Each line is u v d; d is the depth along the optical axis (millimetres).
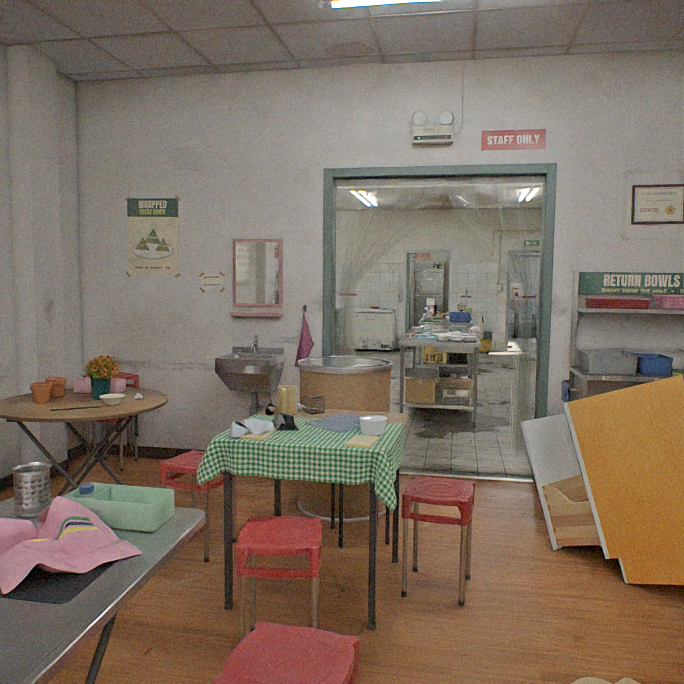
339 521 3236
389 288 12957
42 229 4163
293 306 4554
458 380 6523
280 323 4584
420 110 4262
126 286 4788
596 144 4072
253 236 4563
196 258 4661
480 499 3994
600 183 4089
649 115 3996
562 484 3370
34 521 1645
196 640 2389
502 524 3580
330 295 4481
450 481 2888
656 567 2751
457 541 3339
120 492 1725
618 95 4020
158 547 1496
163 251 4703
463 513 2619
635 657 2298
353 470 2379
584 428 3016
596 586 2846
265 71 4438
